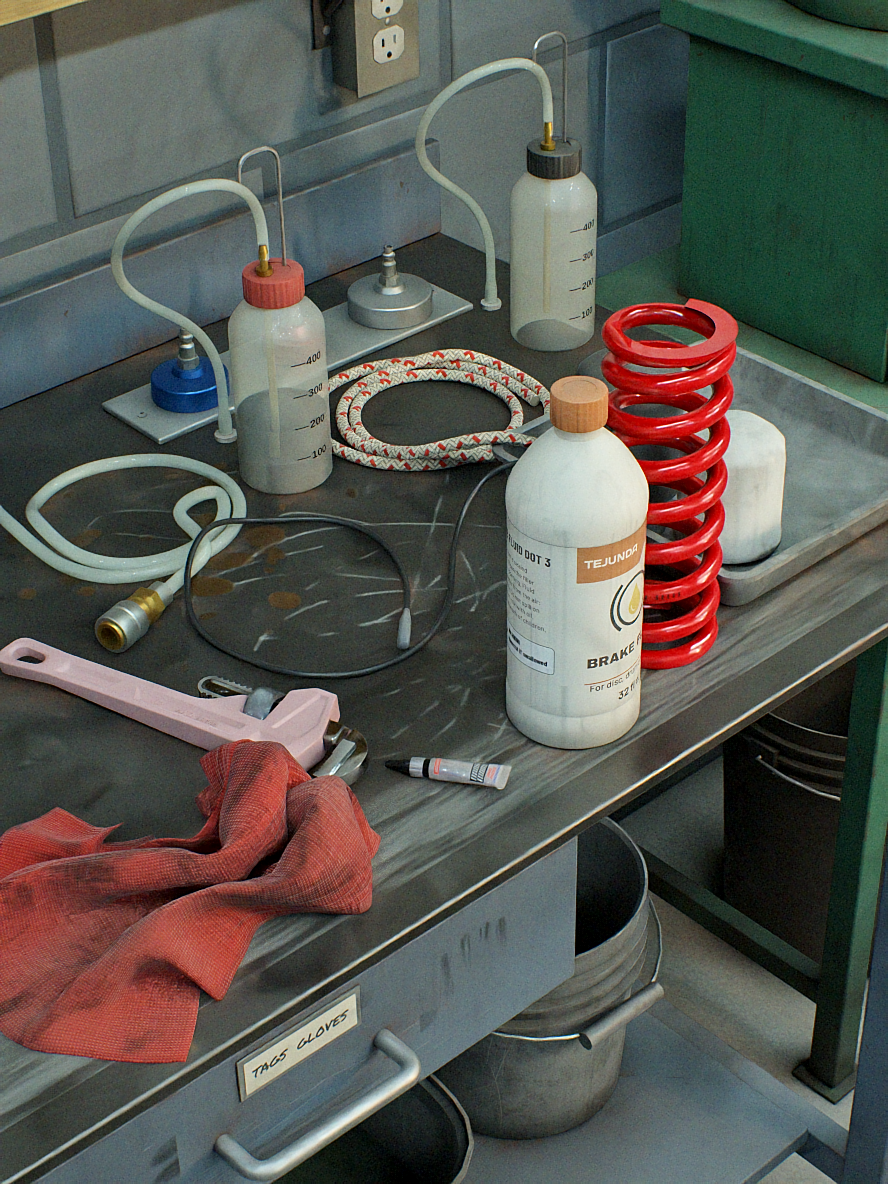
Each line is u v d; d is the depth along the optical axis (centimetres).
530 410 167.7
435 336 178.3
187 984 116.0
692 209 199.7
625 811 262.9
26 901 118.8
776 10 184.5
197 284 177.6
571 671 128.8
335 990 122.6
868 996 180.8
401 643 141.1
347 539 152.9
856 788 204.3
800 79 183.4
